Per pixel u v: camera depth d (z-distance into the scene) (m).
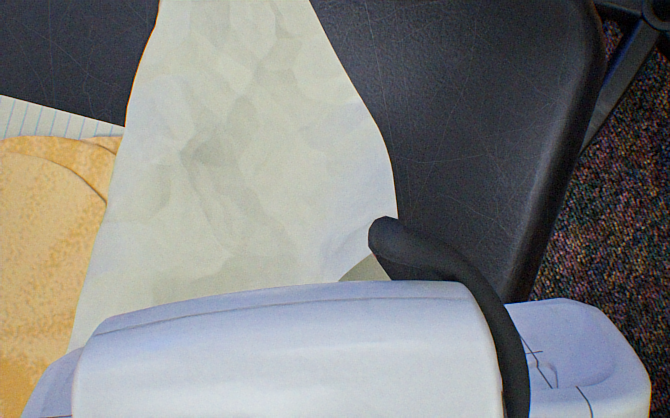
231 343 0.085
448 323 0.086
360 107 0.297
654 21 0.953
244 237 0.286
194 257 0.277
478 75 0.322
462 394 0.084
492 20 0.324
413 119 0.319
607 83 0.968
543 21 0.326
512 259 0.323
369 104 0.318
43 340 0.290
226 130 0.285
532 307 0.213
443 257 0.096
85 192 0.294
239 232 0.286
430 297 0.091
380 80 0.318
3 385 0.288
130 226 0.269
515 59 0.324
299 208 0.291
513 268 0.324
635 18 0.969
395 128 0.318
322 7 0.318
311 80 0.300
